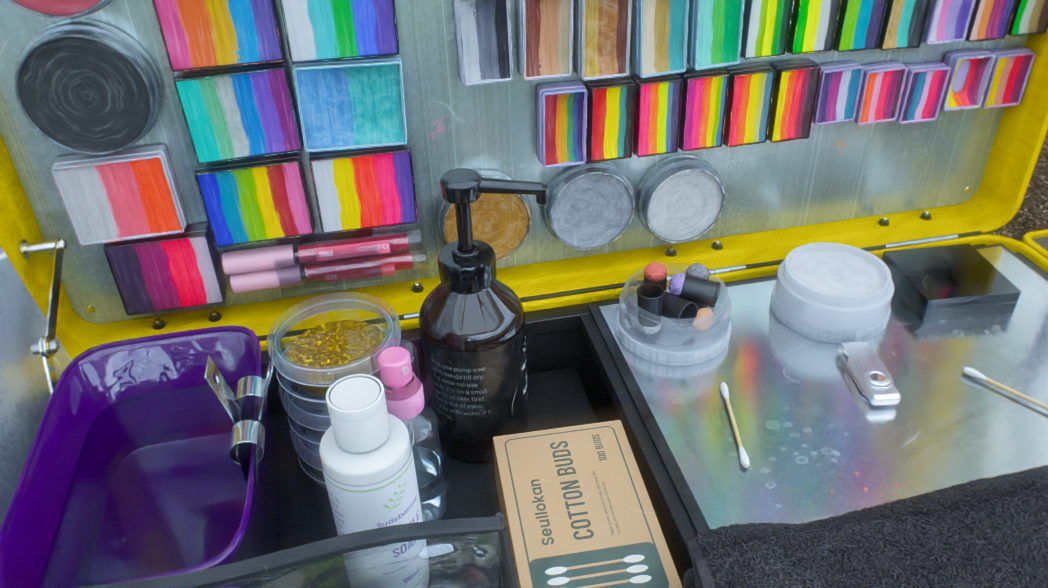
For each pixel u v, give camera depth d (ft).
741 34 1.779
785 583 1.221
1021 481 1.409
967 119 2.106
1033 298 1.942
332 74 1.656
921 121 2.018
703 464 1.540
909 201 2.217
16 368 1.555
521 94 1.812
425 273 2.017
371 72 1.675
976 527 1.299
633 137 1.889
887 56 1.954
